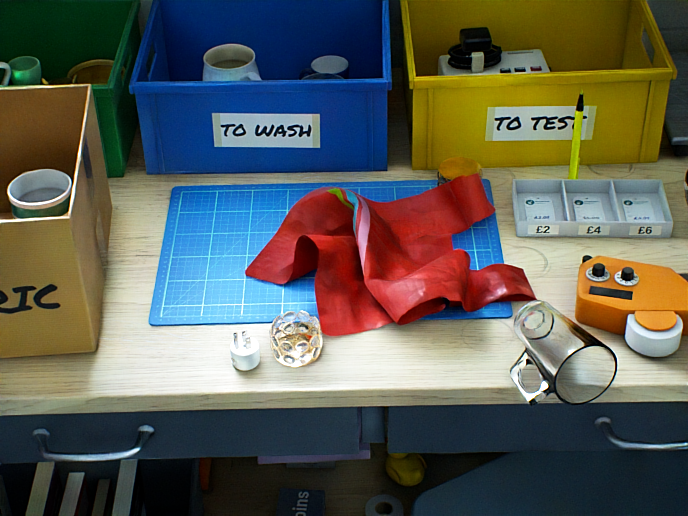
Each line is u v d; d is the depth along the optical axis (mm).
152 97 1740
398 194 1761
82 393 1465
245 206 1748
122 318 1569
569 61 1998
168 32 1968
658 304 1498
